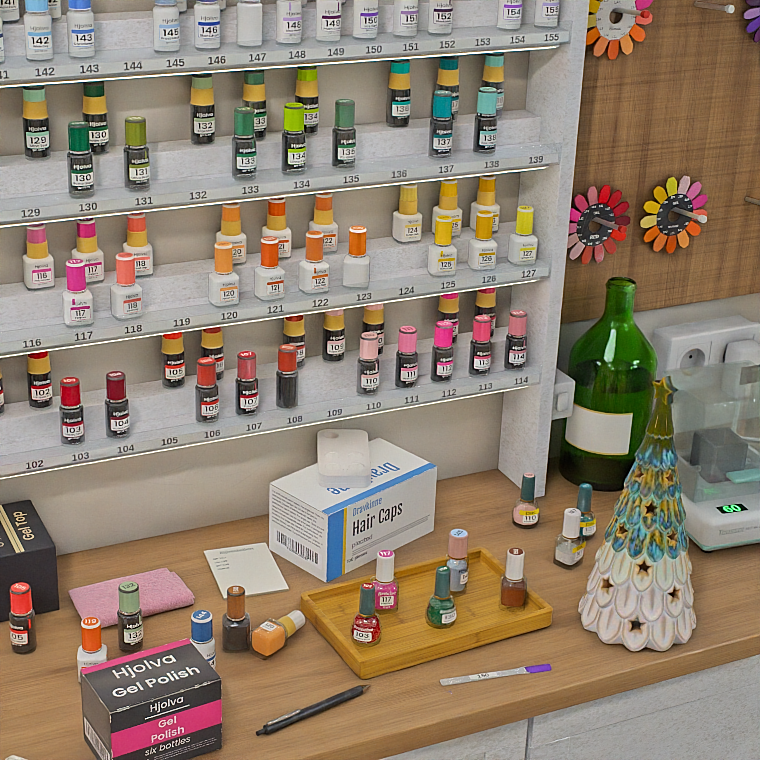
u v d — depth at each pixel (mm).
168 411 1729
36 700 1533
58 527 1770
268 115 1682
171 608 1683
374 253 1766
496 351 1898
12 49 1495
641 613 1631
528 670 1605
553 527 1887
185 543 1821
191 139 1631
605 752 1686
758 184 2013
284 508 1770
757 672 1741
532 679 1595
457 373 1872
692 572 1801
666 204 1949
